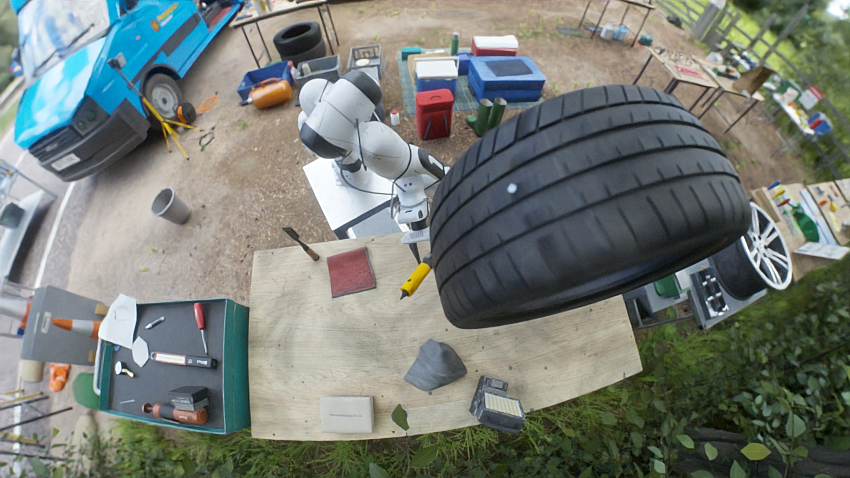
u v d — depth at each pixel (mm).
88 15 1308
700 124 278
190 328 763
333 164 1093
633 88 295
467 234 379
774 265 881
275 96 2403
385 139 558
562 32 3464
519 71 2356
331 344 827
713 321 929
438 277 471
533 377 781
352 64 2784
